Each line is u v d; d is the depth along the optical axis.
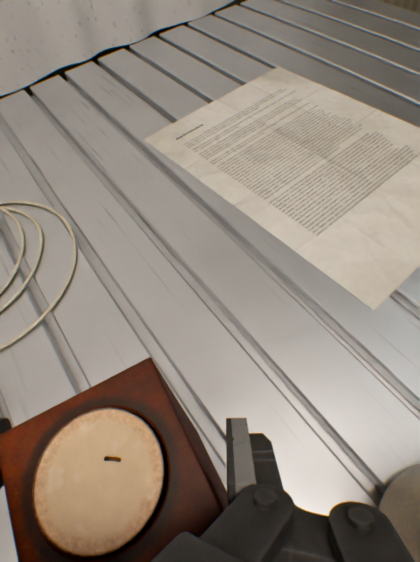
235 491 0.084
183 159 0.368
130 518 0.095
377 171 0.331
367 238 0.289
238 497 0.077
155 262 0.296
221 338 0.252
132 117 0.423
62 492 0.100
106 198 0.346
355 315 0.252
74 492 0.100
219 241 0.302
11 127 0.439
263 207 0.319
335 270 0.274
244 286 0.274
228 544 0.065
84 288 0.288
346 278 0.269
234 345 0.248
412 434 0.206
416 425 0.208
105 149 0.392
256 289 0.272
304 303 0.275
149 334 0.273
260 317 0.258
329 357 0.237
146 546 0.093
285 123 0.387
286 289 0.284
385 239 0.286
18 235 0.329
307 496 0.194
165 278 0.286
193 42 0.524
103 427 0.110
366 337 0.242
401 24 0.506
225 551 0.063
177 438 0.107
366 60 0.449
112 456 0.105
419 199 0.307
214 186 0.340
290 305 0.262
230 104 0.418
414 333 0.240
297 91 0.421
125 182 0.357
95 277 0.293
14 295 0.287
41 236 0.322
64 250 0.313
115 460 0.103
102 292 0.284
